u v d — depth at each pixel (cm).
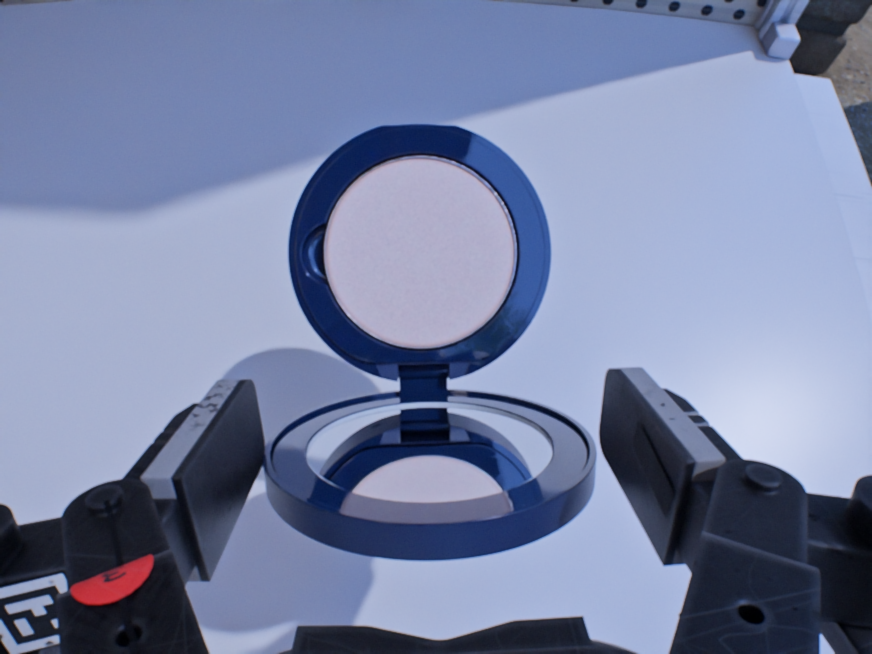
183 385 24.8
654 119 32.0
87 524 6.4
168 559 5.2
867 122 127.5
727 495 6.7
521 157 30.7
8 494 22.5
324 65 34.8
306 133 32.0
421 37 35.9
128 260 28.1
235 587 20.9
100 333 26.2
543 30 36.1
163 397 24.6
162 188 30.4
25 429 23.9
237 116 32.9
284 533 21.8
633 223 28.5
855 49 141.3
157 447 9.0
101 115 33.5
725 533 6.0
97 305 26.9
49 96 34.7
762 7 35.1
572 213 28.8
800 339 25.2
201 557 8.1
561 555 21.2
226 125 32.5
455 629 20.1
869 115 128.7
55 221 29.6
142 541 6.1
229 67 35.1
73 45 37.3
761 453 22.8
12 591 6.1
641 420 9.3
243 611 20.4
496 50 35.2
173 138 32.2
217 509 8.8
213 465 8.7
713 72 34.0
